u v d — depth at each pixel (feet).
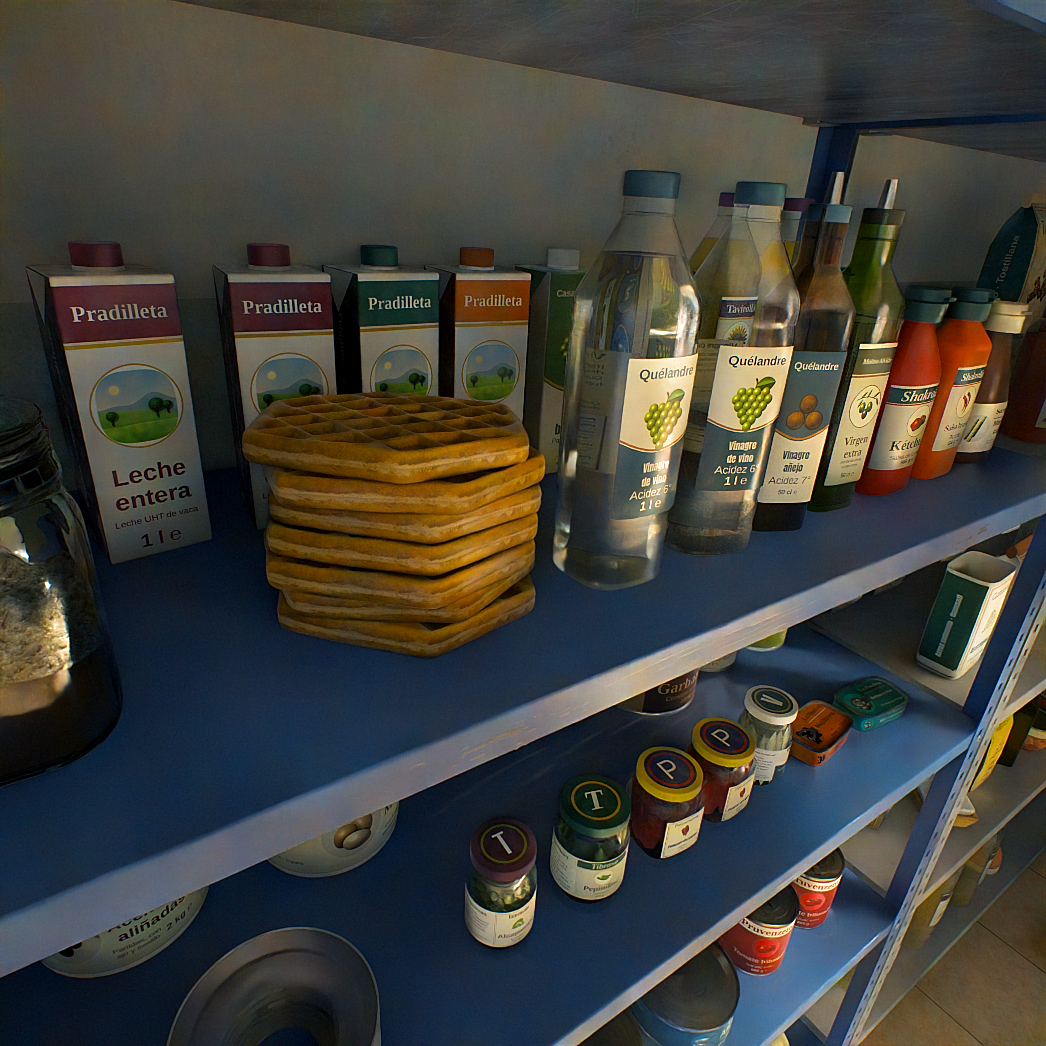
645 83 2.492
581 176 2.605
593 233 2.733
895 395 2.190
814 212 1.732
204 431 2.189
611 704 1.432
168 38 1.775
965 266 4.427
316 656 1.373
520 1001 1.999
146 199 1.877
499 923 2.022
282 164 2.029
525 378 2.294
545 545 1.872
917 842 3.631
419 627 1.380
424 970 2.064
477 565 1.372
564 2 1.546
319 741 1.163
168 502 1.682
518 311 2.020
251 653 1.370
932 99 2.463
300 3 1.690
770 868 2.453
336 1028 1.777
